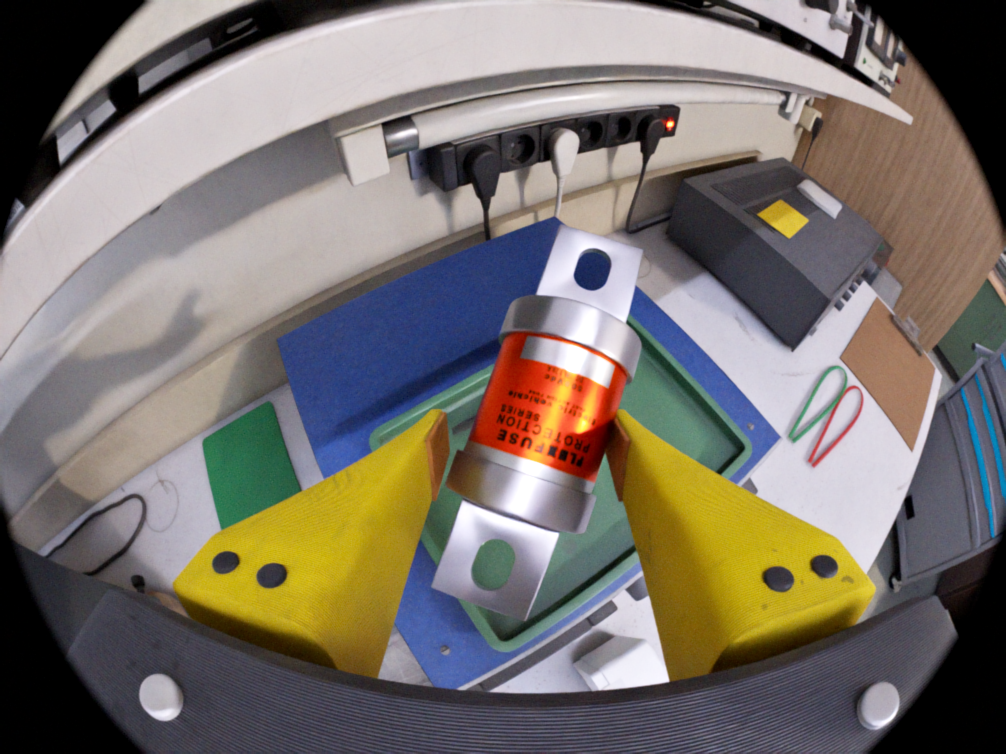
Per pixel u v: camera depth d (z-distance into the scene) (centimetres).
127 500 39.2
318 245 40.9
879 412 46.7
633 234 66.7
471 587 9.0
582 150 45.8
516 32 6.6
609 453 10.8
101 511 36.9
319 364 33.7
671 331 35.5
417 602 23.5
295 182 33.7
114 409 34.8
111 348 30.2
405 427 29.4
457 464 9.9
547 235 42.7
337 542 5.1
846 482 41.1
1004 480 42.2
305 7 6.0
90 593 17.6
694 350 34.3
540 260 40.4
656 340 32.6
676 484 6.6
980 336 110.0
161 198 5.1
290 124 5.9
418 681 31.4
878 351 53.2
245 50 5.6
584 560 24.7
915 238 61.3
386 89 6.4
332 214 39.1
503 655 21.7
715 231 55.4
